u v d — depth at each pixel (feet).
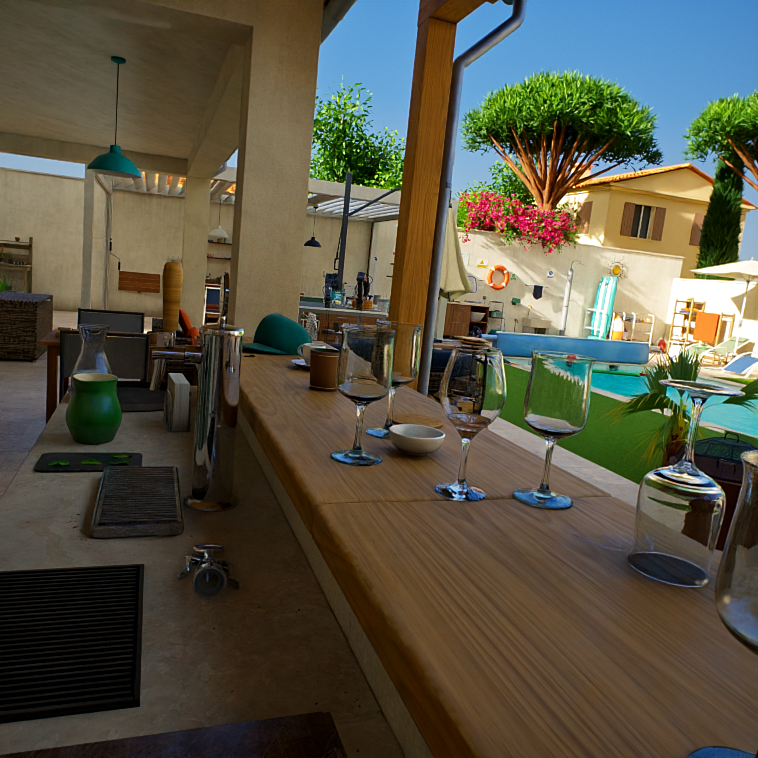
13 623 2.471
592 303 55.833
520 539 2.297
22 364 23.135
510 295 53.125
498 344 41.425
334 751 1.961
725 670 1.595
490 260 51.971
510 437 19.404
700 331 53.534
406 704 1.534
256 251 9.753
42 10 11.267
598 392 30.283
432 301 10.433
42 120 21.566
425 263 10.137
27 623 2.460
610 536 2.413
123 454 4.629
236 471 4.566
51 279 42.080
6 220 40.671
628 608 1.865
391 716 2.143
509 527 2.401
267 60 9.320
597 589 1.966
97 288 43.056
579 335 55.994
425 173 9.873
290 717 2.089
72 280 42.487
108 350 12.479
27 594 2.666
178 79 14.834
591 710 1.389
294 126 9.605
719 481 11.506
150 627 2.566
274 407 4.017
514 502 2.687
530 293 53.693
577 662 1.565
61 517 3.510
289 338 6.410
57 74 15.463
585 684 1.480
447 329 49.879
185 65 13.684
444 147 10.084
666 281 57.940
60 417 5.516
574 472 16.293
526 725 1.321
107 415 4.815
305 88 9.558
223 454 3.801
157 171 26.788
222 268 45.405
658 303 58.093
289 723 2.061
